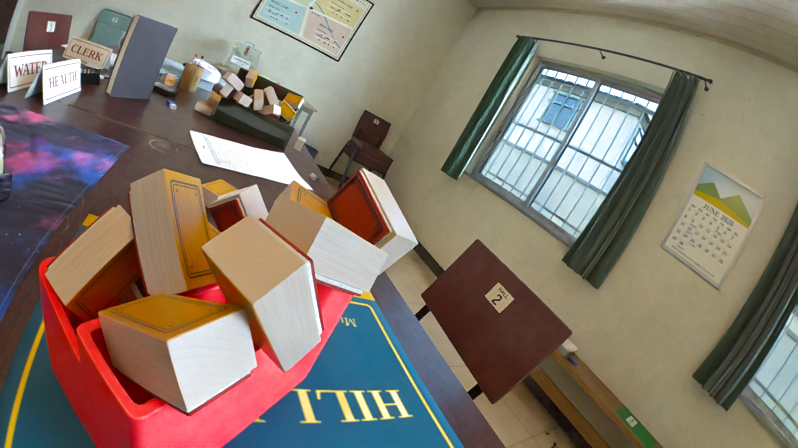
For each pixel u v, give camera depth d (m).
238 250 0.115
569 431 1.711
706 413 1.085
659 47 1.756
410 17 3.473
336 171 4.179
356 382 0.323
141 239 0.133
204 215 0.167
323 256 0.148
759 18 0.840
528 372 0.643
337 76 3.545
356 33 3.350
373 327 0.433
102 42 2.077
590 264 1.881
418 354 0.431
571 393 1.809
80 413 0.114
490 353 0.730
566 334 0.630
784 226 0.950
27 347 0.125
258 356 0.151
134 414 0.080
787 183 0.947
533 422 1.697
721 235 1.293
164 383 0.083
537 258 2.327
